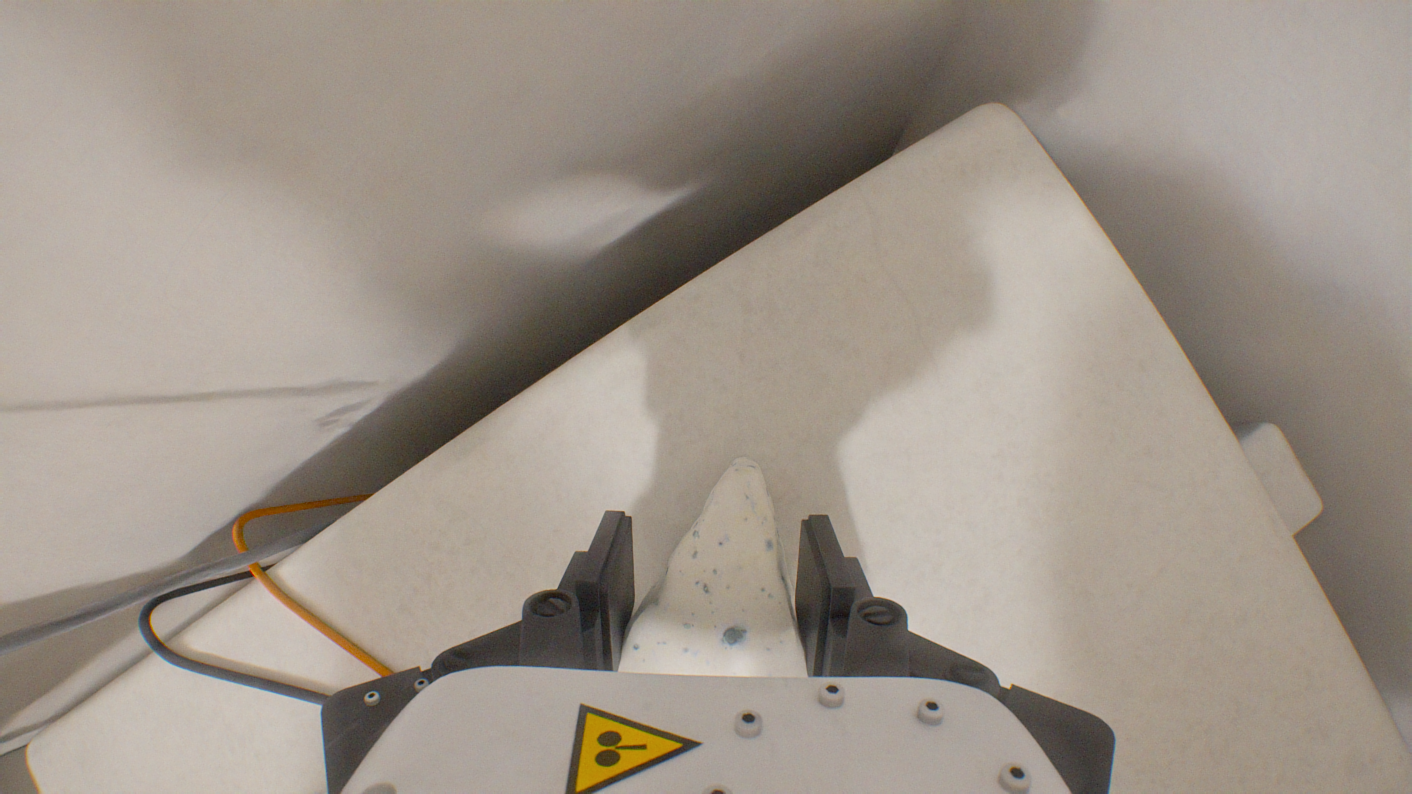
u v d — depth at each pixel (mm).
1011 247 202
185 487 268
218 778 221
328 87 132
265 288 184
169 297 158
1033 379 198
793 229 213
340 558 222
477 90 165
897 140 435
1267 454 199
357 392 300
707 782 64
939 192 207
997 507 196
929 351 203
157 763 226
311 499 405
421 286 248
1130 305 196
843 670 97
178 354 182
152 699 228
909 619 197
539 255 289
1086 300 198
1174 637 185
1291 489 196
